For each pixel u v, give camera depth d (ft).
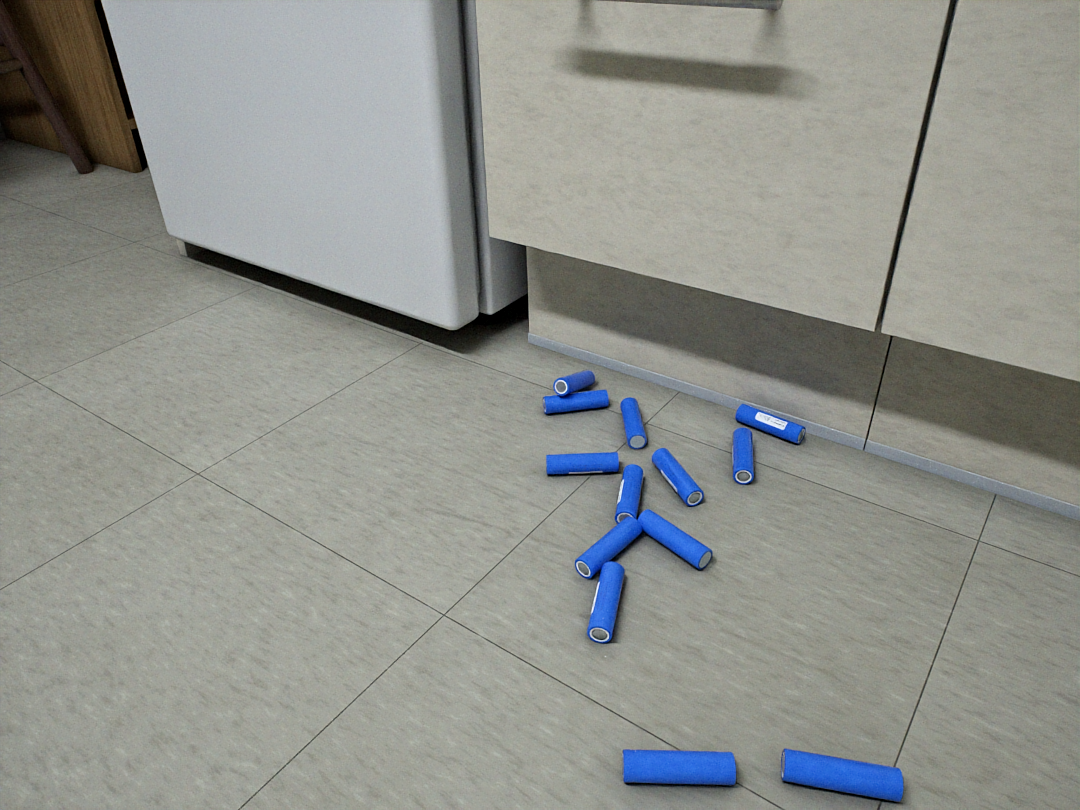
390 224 2.817
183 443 2.584
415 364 2.981
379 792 1.563
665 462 2.345
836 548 2.104
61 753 1.651
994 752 1.602
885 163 1.856
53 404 2.805
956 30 1.658
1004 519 2.183
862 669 1.779
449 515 2.253
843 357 2.367
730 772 1.526
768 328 2.470
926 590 1.972
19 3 5.053
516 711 1.710
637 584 2.012
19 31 5.210
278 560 2.117
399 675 1.796
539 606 1.959
